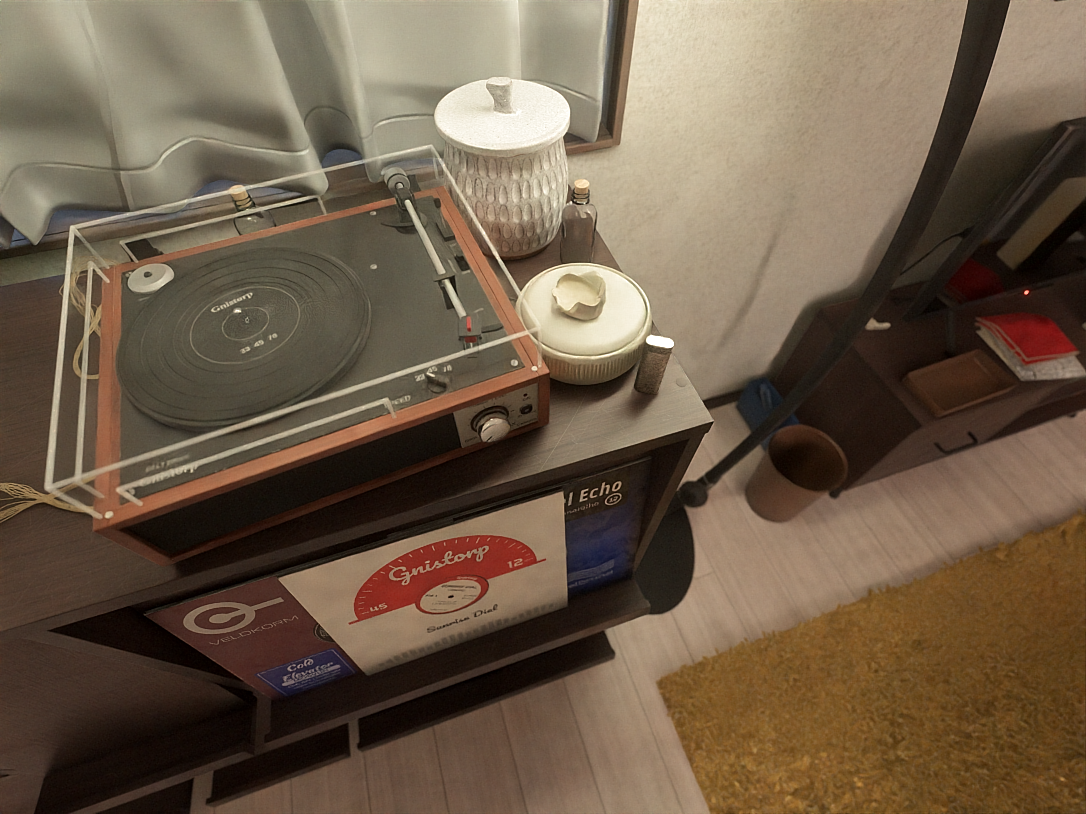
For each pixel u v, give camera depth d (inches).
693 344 50.06
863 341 46.25
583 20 24.22
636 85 27.87
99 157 22.47
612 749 43.16
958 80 21.18
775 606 49.55
